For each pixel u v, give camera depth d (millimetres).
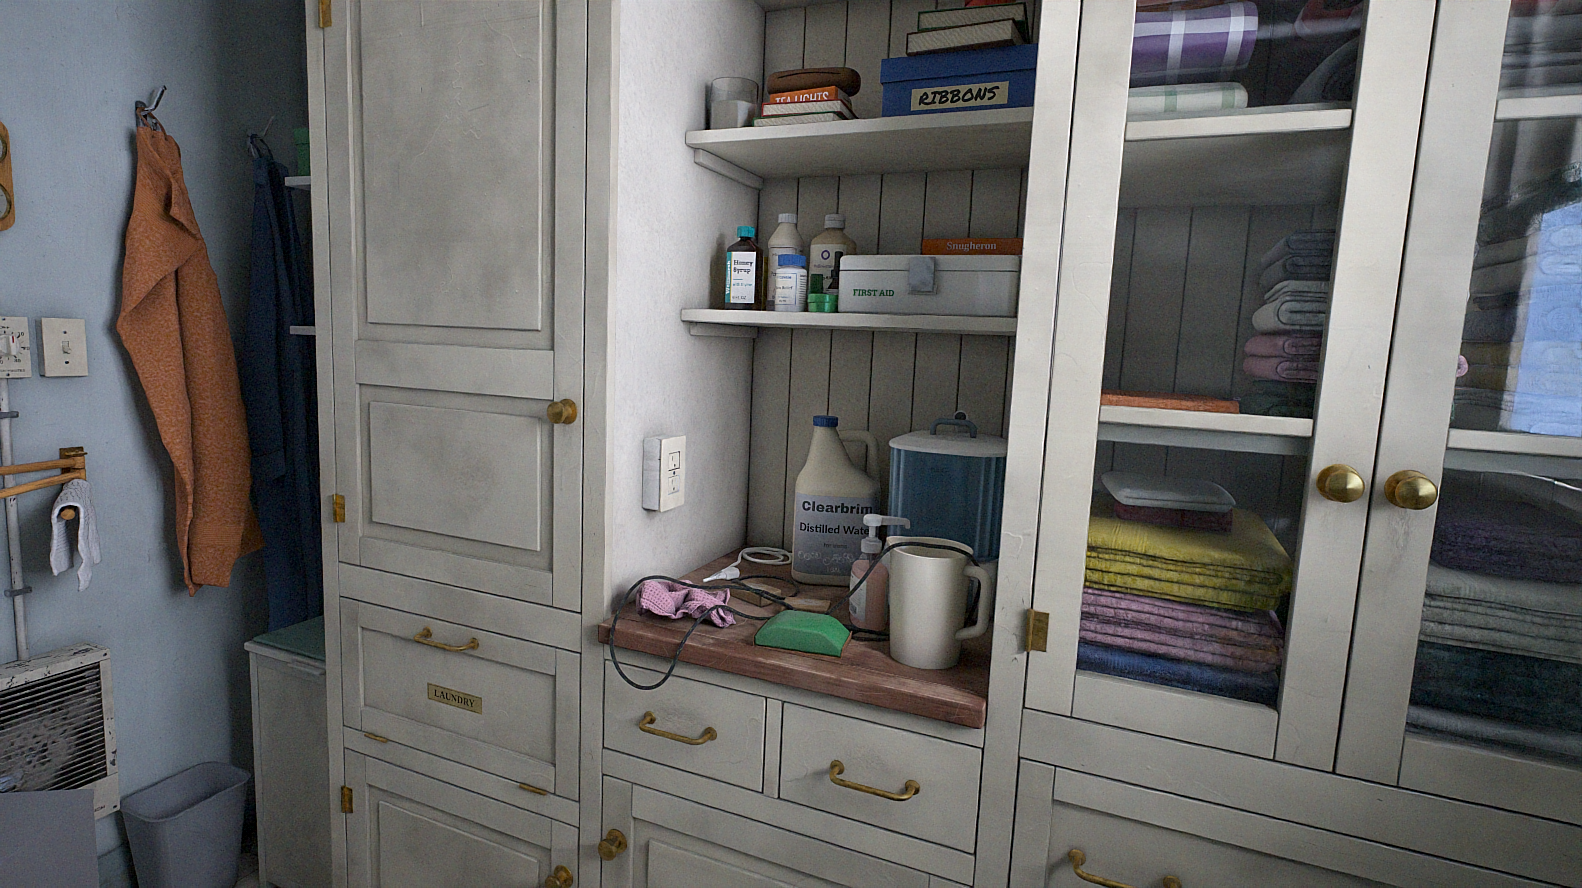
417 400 1256
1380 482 758
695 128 1277
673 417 1292
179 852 1682
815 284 1304
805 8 1440
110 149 1625
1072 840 914
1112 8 809
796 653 1049
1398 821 779
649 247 1186
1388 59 724
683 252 1276
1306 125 756
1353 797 792
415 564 1284
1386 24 723
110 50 1610
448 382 1218
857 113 1418
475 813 1285
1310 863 813
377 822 1392
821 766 1026
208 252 1814
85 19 1568
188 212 1687
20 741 1504
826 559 1332
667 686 1110
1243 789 831
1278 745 814
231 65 1824
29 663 1542
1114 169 823
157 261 1624
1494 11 692
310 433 1923
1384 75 727
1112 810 886
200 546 1689
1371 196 739
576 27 1065
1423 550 750
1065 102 835
